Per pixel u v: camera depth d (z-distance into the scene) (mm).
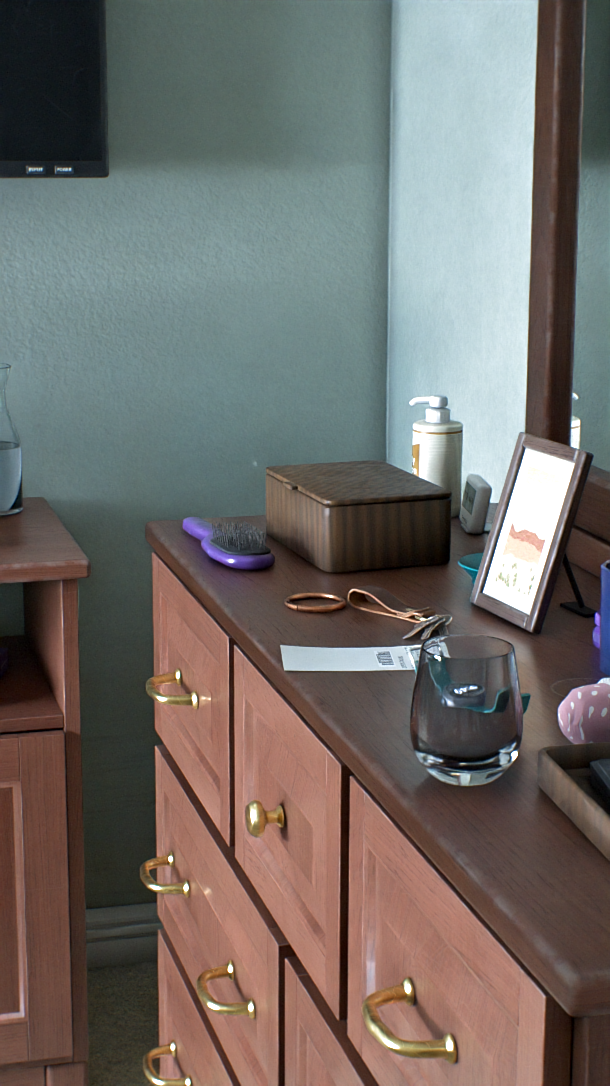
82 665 2926
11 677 2631
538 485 1842
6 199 2745
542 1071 1130
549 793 1355
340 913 1551
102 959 3024
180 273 2836
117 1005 2893
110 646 2931
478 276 2553
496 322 2497
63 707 2469
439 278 2704
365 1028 1494
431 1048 1284
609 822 1238
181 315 2850
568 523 1780
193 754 2108
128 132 2771
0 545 2487
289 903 1713
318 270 2892
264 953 1820
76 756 2481
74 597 2434
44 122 2633
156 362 2855
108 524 2889
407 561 2062
